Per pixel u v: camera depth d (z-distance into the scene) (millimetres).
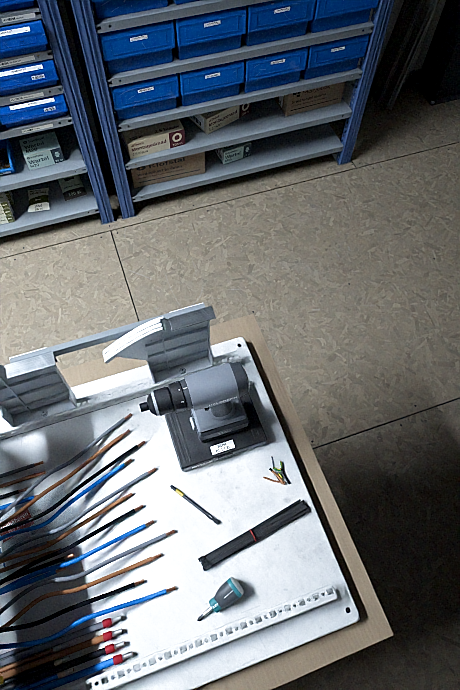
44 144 1999
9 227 2189
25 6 1515
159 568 884
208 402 802
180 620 847
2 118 1756
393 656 1539
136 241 2285
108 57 1711
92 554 874
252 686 824
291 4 1764
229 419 920
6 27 1529
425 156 2550
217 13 1715
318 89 2183
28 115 1778
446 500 1757
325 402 1925
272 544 904
